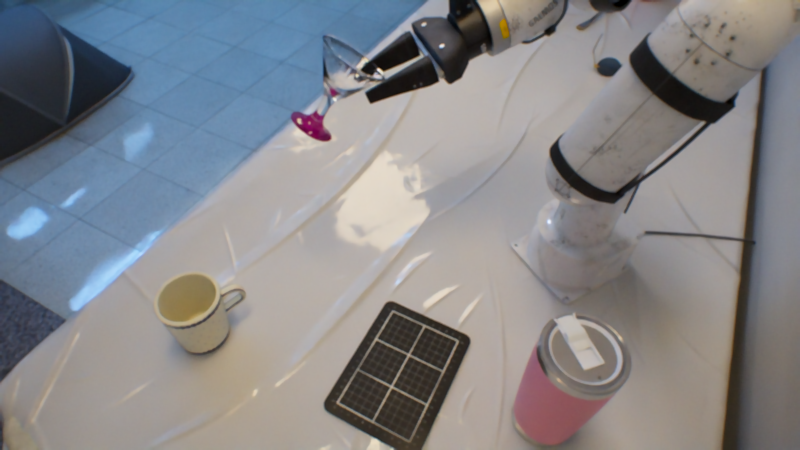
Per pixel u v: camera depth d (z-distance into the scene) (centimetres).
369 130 98.6
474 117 102.0
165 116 221.4
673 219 84.1
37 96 197.8
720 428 60.0
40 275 164.2
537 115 102.7
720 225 82.2
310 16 284.7
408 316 70.6
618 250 69.7
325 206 84.7
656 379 65.1
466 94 107.4
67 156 202.9
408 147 95.4
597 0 50.3
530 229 82.2
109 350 66.6
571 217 67.5
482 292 73.9
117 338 67.6
